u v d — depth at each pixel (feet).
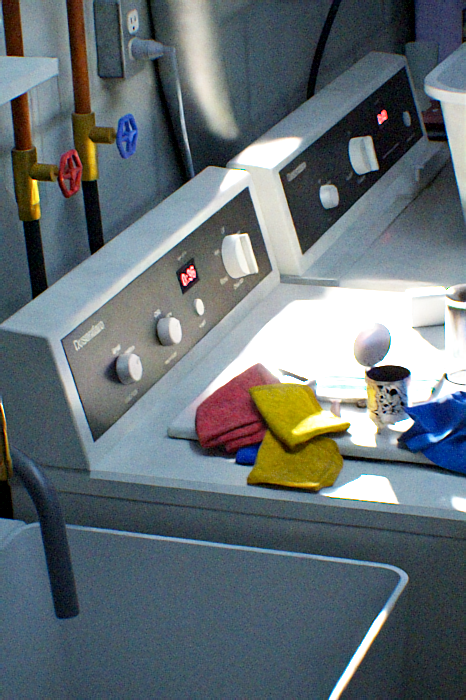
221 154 9.705
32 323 7.445
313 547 7.265
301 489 7.252
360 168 10.316
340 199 10.097
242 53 10.678
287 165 9.521
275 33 11.155
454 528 7.028
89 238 8.730
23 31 8.196
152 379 8.046
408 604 7.211
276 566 7.188
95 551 7.448
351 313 8.817
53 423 7.471
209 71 9.382
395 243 9.896
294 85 11.546
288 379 7.805
